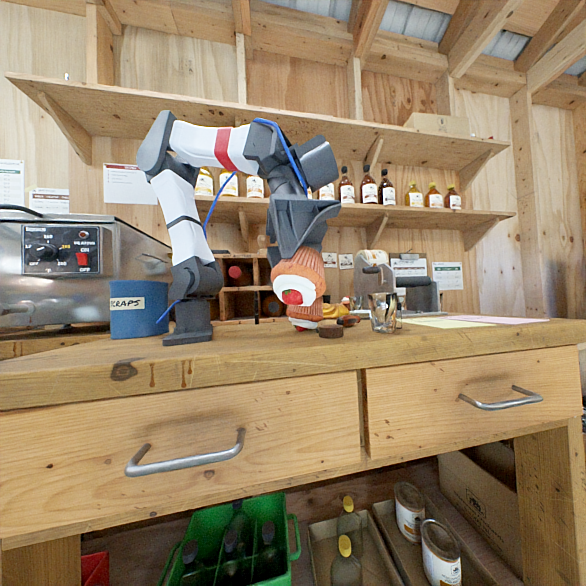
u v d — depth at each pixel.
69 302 0.443
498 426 0.302
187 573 0.498
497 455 0.688
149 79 0.895
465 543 0.547
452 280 1.041
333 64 1.070
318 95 1.047
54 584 0.250
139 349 0.265
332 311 0.566
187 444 0.222
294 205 0.240
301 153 0.296
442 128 0.862
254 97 0.982
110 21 0.833
